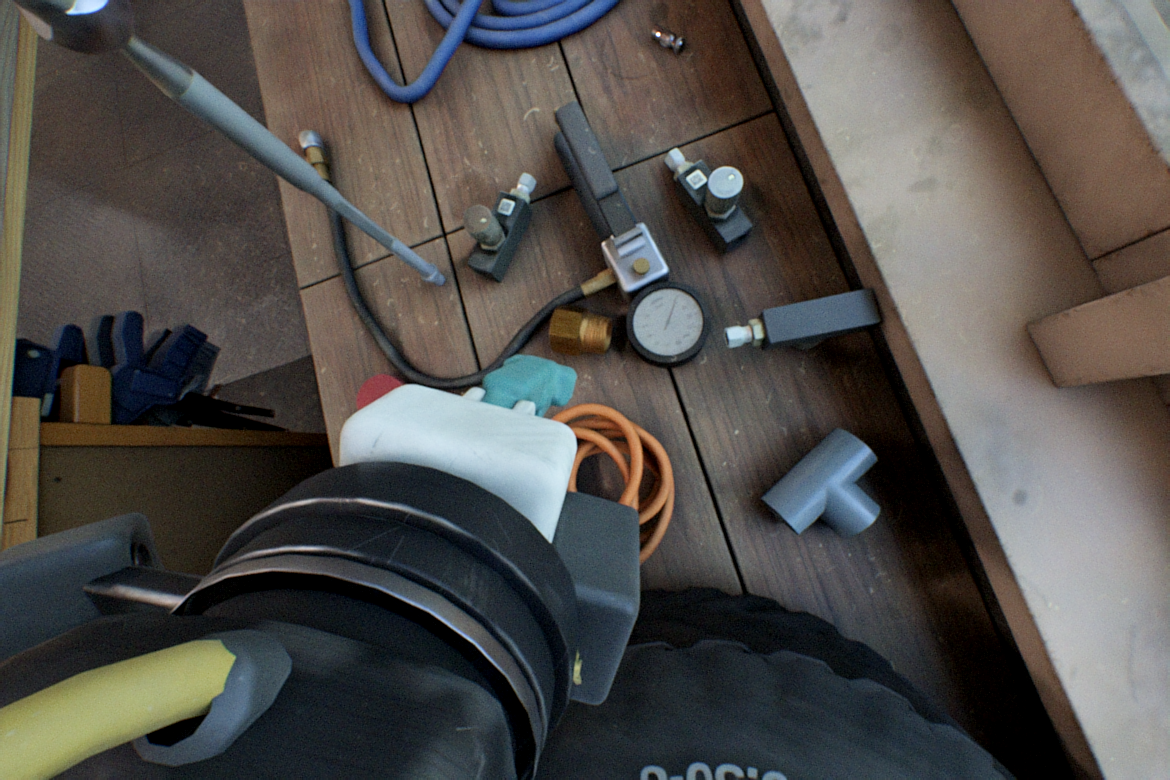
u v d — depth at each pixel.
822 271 0.361
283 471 0.847
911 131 0.292
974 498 0.264
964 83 0.291
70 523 0.533
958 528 0.321
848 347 0.350
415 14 0.457
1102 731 0.237
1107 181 0.241
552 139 0.414
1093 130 0.240
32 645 0.087
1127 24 0.225
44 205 1.704
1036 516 0.254
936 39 0.297
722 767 0.195
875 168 0.293
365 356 0.416
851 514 0.302
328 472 0.078
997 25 0.271
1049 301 0.267
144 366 0.718
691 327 0.344
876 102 0.298
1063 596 0.247
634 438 0.323
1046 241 0.271
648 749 0.203
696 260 0.378
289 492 0.076
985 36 0.280
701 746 0.199
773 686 0.213
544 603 0.070
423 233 0.423
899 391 0.340
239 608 0.056
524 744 0.070
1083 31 0.230
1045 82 0.255
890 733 0.200
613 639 0.086
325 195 0.266
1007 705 0.305
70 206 1.682
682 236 0.383
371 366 0.414
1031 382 0.263
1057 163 0.262
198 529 0.676
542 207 0.407
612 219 0.339
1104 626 0.242
